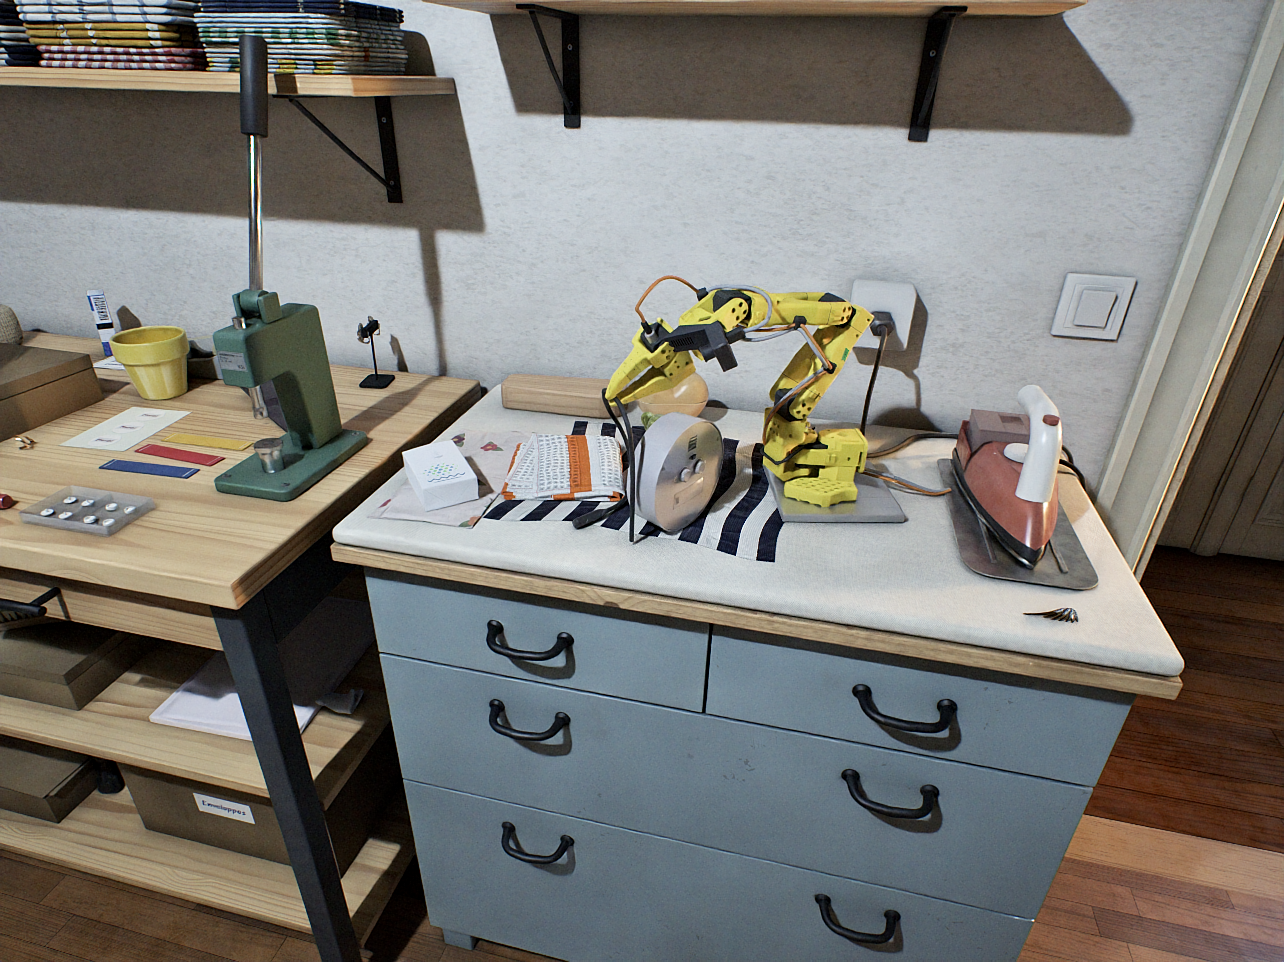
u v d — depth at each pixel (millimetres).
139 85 936
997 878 920
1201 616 2228
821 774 908
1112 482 1130
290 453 1002
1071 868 1500
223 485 930
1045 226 1014
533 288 1225
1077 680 731
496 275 1229
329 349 1370
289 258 1303
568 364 1273
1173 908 1431
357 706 1208
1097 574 822
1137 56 909
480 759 1044
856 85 990
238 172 1251
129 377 1277
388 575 922
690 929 1113
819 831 954
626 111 1069
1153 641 724
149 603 872
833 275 1107
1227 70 895
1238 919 1415
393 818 1407
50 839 1354
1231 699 1927
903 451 1086
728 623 797
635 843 1050
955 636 742
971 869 923
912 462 1055
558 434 1112
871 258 1084
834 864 975
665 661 882
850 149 1026
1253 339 2201
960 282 1071
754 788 945
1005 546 844
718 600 789
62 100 1264
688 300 1174
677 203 1111
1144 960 1345
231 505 912
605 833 1055
